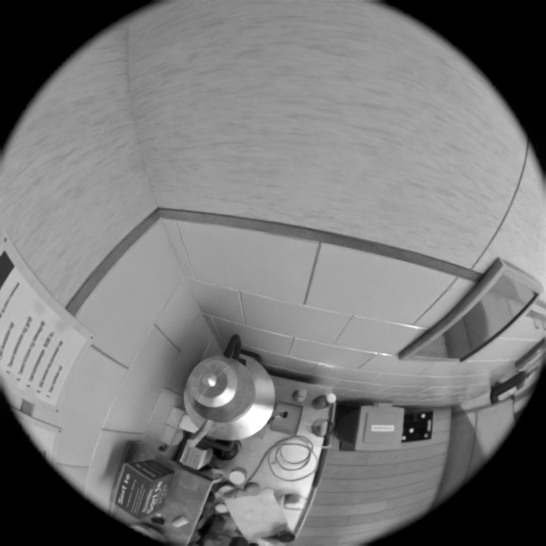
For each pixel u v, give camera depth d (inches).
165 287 18.16
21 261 4.55
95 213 9.15
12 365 3.15
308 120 7.96
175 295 20.12
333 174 9.67
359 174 9.21
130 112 8.66
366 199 10.08
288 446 26.11
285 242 14.05
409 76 4.57
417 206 9.20
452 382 27.15
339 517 26.95
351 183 9.71
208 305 24.69
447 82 3.68
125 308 13.21
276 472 22.67
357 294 15.86
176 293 20.25
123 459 10.51
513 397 33.11
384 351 22.06
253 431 14.86
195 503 9.30
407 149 7.32
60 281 7.40
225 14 3.87
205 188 12.40
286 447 25.99
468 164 6.14
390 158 8.00
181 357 23.13
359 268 13.83
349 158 8.77
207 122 9.04
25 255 4.84
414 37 2.56
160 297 17.60
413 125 6.33
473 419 39.70
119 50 4.46
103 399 10.44
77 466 4.85
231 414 12.24
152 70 6.55
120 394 12.49
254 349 32.18
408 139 6.94
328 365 29.66
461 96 3.76
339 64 5.43
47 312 6.41
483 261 9.37
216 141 9.83
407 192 8.90
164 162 11.48
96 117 6.48
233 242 15.42
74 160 6.45
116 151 9.11
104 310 11.09
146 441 15.35
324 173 9.78
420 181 8.17
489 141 4.42
